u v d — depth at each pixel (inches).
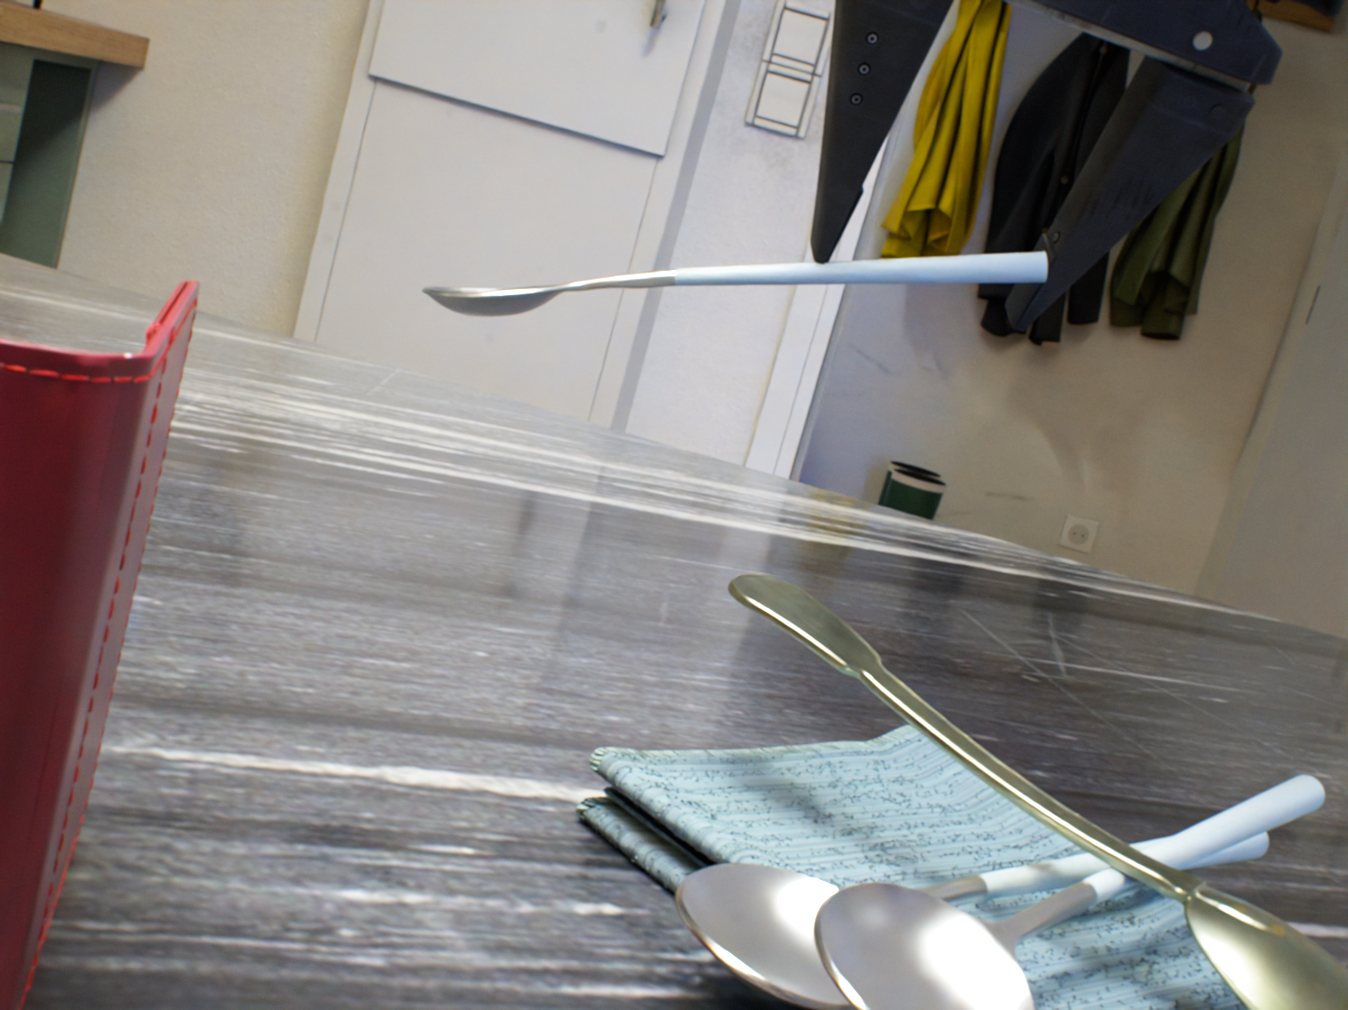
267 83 90.70
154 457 12.55
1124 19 20.77
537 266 84.24
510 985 13.78
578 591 25.96
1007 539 173.91
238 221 92.02
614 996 14.07
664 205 83.11
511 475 32.80
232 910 13.75
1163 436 170.63
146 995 12.24
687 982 14.65
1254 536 151.16
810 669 25.22
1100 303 166.09
